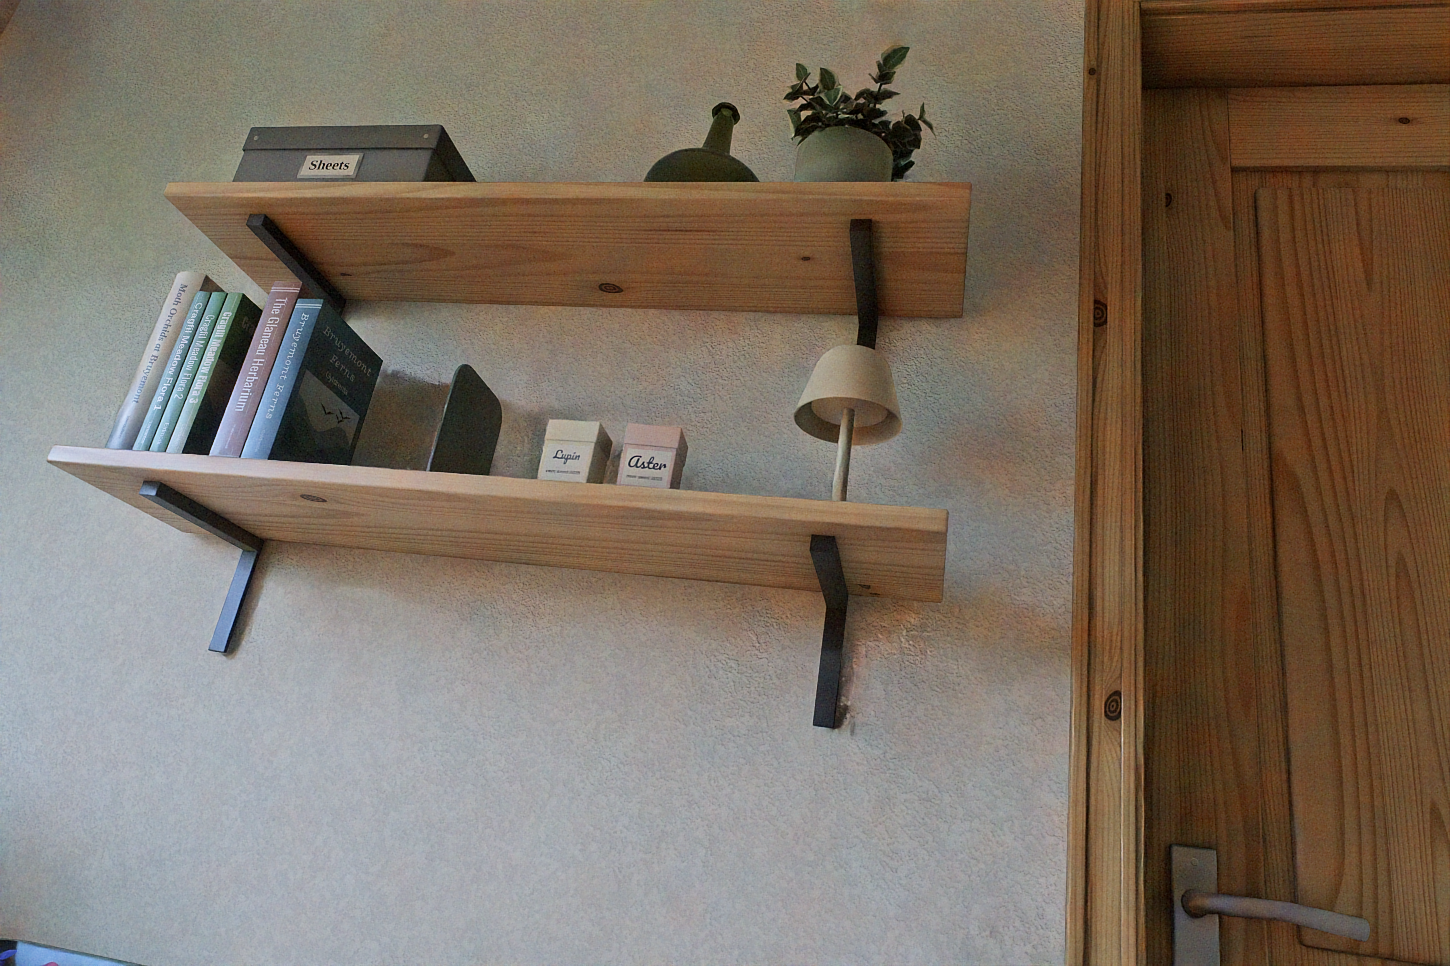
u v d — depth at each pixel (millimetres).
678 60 1299
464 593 1051
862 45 1251
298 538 1083
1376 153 1183
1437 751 929
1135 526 935
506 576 1050
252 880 970
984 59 1207
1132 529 932
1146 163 1236
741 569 941
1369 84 1226
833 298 1064
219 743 1034
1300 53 1200
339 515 977
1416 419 1054
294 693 1041
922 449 1020
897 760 905
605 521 870
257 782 1009
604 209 980
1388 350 1089
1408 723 942
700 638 984
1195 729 971
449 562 1069
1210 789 948
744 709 948
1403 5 1127
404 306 1219
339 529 1024
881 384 913
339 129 1087
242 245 1147
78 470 969
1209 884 911
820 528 803
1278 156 1206
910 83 1213
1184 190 1211
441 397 1156
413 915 929
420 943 918
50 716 1083
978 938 837
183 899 975
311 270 1161
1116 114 1123
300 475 898
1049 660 915
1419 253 1126
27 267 1368
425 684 1018
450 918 922
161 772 1033
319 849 970
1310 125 1215
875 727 920
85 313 1313
